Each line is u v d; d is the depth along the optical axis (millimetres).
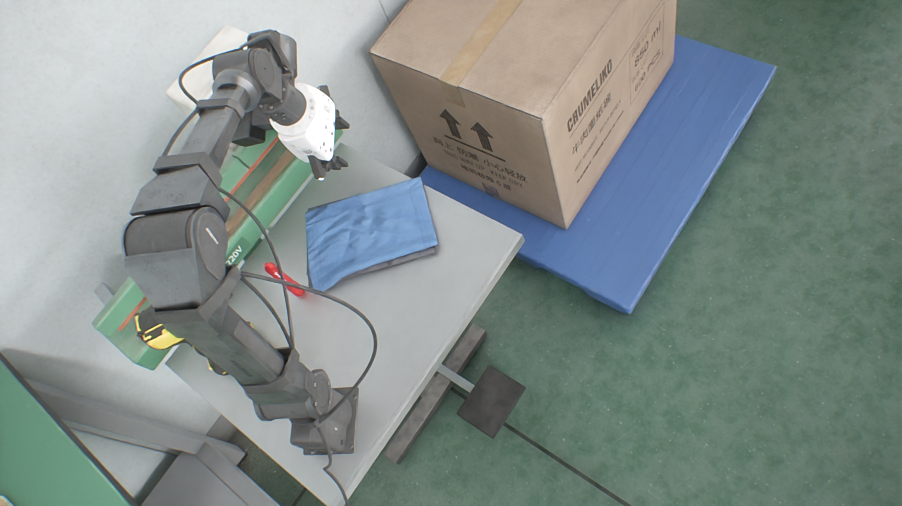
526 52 1316
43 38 957
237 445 1748
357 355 972
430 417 1648
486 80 1310
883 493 1344
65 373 1251
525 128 1305
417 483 1598
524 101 1263
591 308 1684
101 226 1177
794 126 1765
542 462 1547
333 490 891
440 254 1013
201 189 628
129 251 620
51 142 1036
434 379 1664
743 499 1407
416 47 1398
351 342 984
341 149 1156
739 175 1742
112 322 950
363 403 936
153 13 1079
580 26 1312
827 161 1697
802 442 1426
